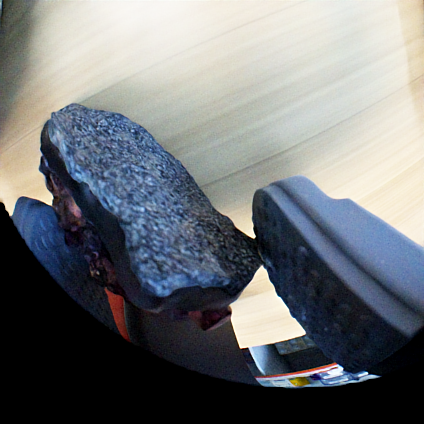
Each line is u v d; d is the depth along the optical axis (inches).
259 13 3.08
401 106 4.08
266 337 5.15
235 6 2.98
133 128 2.67
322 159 3.81
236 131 3.30
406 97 4.07
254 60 3.18
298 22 3.25
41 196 2.40
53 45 2.30
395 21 3.70
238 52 3.10
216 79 3.09
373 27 3.60
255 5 3.05
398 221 4.92
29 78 2.20
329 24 3.38
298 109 3.50
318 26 3.34
